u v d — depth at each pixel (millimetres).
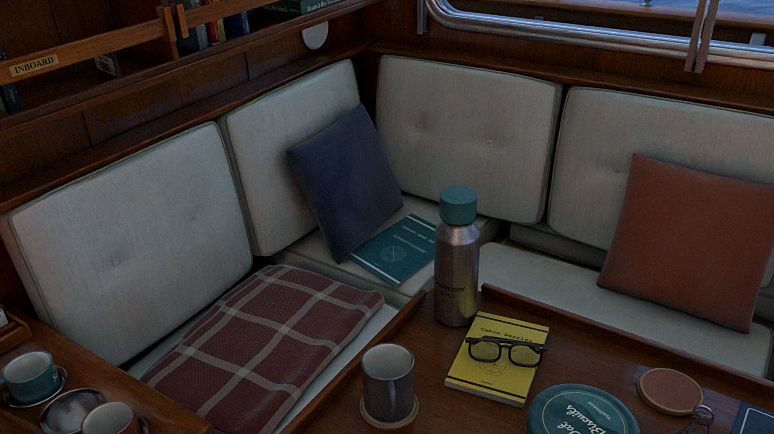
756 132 1498
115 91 1262
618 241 1626
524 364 1069
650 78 1694
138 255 1448
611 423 897
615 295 1657
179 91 1609
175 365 1473
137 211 1423
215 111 1610
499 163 1888
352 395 1046
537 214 1914
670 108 1580
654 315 1586
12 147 1302
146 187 1435
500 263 1801
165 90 1573
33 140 1334
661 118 1595
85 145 1434
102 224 1366
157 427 1087
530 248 2075
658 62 1665
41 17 1282
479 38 1916
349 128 1866
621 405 924
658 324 1557
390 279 1765
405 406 980
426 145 2003
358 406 1026
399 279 1762
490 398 1029
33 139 1333
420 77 1943
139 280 1456
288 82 1806
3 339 1247
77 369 1213
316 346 1501
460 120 1904
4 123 1102
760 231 1465
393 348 1007
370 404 981
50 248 1295
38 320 1345
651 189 1570
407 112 2010
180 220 1523
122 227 1401
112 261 1412
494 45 1899
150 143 1472
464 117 1894
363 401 1028
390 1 2030
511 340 1089
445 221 1081
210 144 1588
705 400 1013
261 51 1808
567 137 1766
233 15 1519
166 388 1419
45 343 1280
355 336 1562
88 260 1354
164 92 1572
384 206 1943
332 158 1789
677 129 1581
